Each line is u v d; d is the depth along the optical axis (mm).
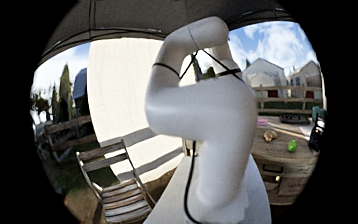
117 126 764
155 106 120
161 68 158
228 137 73
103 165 432
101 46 573
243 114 67
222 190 86
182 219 109
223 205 89
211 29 132
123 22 601
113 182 873
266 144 305
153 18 728
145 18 684
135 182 547
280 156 183
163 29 972
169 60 171
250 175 182
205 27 134
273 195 198
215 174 88
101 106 668
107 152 489
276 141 279
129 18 585
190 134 100
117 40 679
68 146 857
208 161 94
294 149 132
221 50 217
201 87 92
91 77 570
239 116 68
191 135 101
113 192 390
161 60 162
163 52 169
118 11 414
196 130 92
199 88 93
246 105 67
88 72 540
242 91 71
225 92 75
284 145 215
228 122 72
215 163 86
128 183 523
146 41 898
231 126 71
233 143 72
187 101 94
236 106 69
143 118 952
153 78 149
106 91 693
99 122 655
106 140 694
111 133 730
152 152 1007
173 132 113
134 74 866
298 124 246
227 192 86
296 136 189
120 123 783
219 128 77
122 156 541
